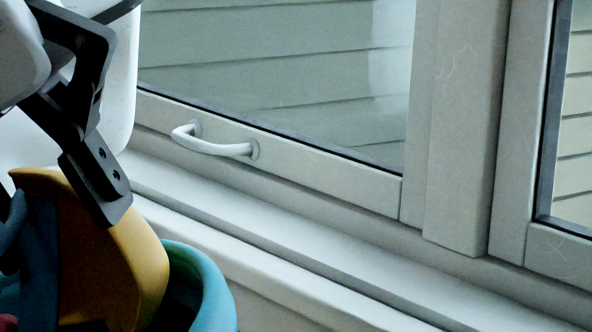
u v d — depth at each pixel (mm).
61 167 589
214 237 1176
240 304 1168
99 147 598
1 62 567
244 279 1112
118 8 1080
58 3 595
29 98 580
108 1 1075
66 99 582
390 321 998
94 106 588
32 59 565
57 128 583
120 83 1105
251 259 1123
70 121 582
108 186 595
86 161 593
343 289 1062
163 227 1203
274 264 1113
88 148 590
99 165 592
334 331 1070
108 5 1076
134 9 1090
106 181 595
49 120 582
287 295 1069
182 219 1224
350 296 1047
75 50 574
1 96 574
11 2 561
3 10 558
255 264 1110
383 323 994
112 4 1078
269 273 1091
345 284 1074
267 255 1135
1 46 564
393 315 1011
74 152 592
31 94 577
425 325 994
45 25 573
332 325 1029
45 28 573
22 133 1068
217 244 1157
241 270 1114
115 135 1118
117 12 1080
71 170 587
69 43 574
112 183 595
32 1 574
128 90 1110
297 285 1065
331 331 1073
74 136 584
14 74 568
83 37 571
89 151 590
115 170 603
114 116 1109
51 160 1105
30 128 1070
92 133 598
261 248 1155
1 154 1062
